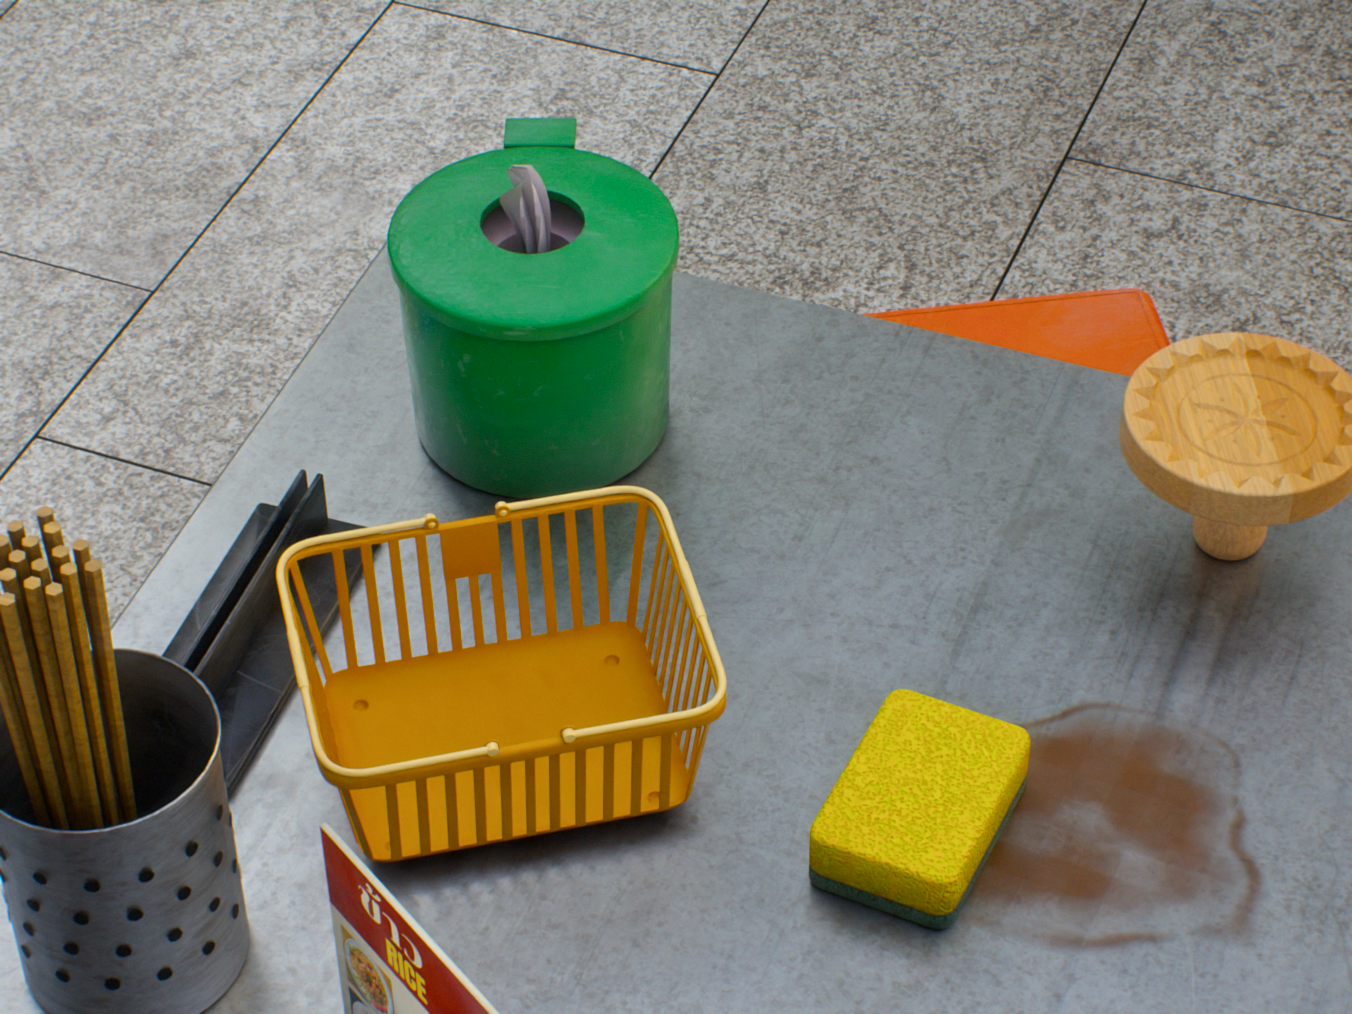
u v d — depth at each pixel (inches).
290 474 58.62
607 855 51.82
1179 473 53.85
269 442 59.27
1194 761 53.25
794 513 57.76
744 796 52.74
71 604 44.28
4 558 44.36
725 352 61.09
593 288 55.28
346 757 53.07
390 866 51.68
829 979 49.92
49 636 44.47
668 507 57.90
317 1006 49.60
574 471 57.59
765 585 56.40
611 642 55.09
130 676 48.60
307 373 60.72
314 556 56.68
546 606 54.50
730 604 56.06
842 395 60.15
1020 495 58.08
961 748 51.77
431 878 51.49
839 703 54.28
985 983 49.84
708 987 49.82
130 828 45.80
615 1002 49.62
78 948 47.67
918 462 58.75
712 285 62.60
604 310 55.04
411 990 41.34
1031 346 74.58
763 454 58.94
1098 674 54.75
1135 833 52.10
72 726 45.65
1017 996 49.65
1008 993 49.70
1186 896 51.11
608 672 54.68
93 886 46.56
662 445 59.14
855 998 49.64
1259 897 51.09
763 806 52.58
